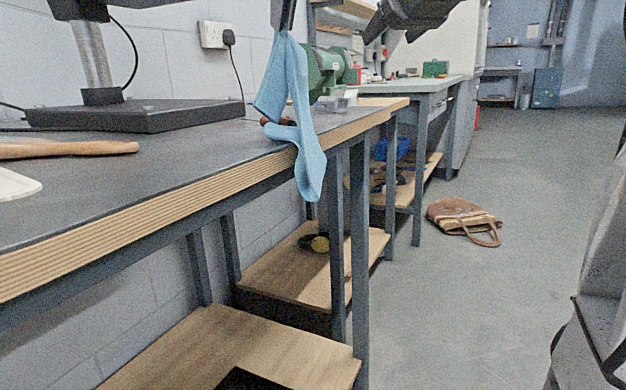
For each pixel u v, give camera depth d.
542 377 1.148
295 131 0.461
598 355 0.348
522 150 4.108
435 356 1.251
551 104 7.402
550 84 7.285
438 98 2.011
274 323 1.212
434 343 1.310
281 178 0.510
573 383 0.388
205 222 0.383
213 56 1.307
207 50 1.278
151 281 1.171
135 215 0.262
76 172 0.346
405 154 3.098
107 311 1.039
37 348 0.894
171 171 0.336
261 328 1.191
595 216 0.387
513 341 1.301
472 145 4.466
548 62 7.339
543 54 7.602
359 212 0.886
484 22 3.735
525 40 7.665
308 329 1.405
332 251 1.178
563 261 1.806
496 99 7.883
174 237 0.347
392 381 1.158
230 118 0.705
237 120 0.686
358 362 1.038
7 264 0.196
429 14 0.504
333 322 1.278
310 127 0.484
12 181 0.309
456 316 1.447
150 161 0.378
